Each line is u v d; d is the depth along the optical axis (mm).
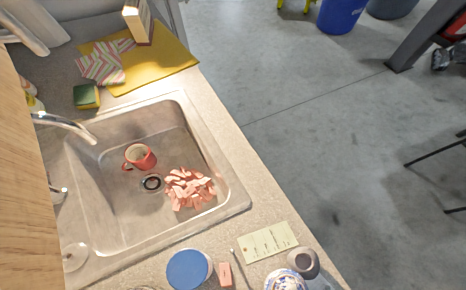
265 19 2509
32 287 166
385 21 2458
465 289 1408
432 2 2543
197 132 821
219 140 807
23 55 988
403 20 2454
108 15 1112
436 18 1763
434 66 2138
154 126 980
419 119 1915
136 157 950
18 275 161
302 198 1624
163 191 898
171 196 863
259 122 1918
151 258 640
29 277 167
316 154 1779
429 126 1884
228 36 2395
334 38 2364
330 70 2171
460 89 2043
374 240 1502
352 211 1583
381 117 1928
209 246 652
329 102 2004
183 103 878
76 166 791
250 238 659
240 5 2618
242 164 764
